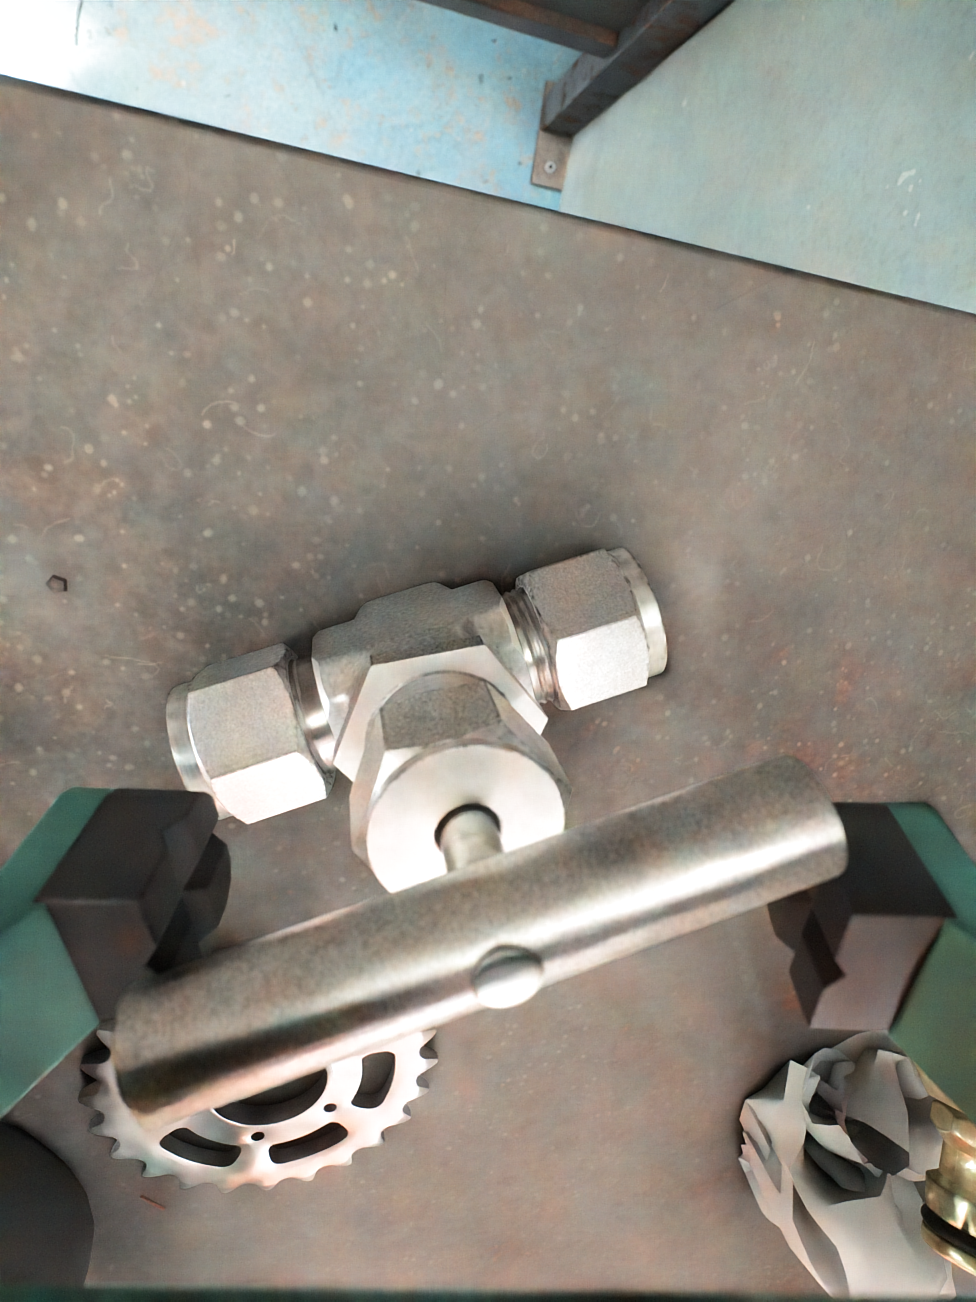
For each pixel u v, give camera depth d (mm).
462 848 73
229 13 733
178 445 107
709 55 529
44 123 90
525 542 125
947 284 308
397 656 93
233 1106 158
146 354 102
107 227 95
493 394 114
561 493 123
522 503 122
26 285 96
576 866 63
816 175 399
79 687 117
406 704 85
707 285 115
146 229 96
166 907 71
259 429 109
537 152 835
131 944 69
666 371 119
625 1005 176
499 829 81
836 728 156
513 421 116
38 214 93
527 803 80
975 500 142
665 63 602
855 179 368
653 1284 229
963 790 173
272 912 143
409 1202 187
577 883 63
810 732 155
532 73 809
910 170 333
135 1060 58
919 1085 194
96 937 68
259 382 106
